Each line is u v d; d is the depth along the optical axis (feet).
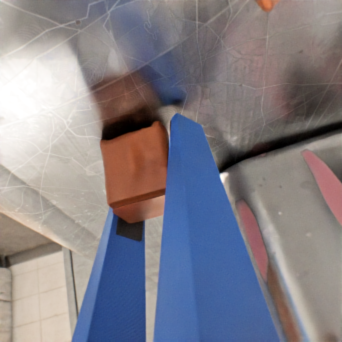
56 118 0.352
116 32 0.276
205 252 0.235
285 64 0.363
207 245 0.242
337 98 0.452
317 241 0.421
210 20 0.288
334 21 0.324
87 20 0.260
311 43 0.344
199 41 0.306
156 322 0.226
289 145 0.517
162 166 0.346
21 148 0.382
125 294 0.362
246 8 0.286
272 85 0.391
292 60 0.360
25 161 0.407
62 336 7.909
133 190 0.345
